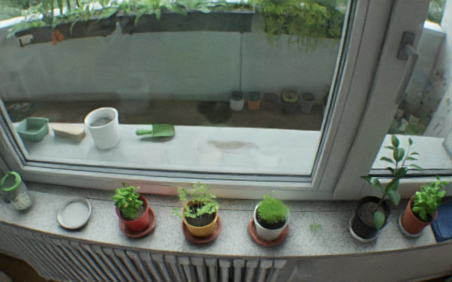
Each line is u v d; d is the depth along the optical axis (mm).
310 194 962
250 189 959
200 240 882
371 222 813
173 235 895
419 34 537
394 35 549
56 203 958
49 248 1078
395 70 608
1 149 903
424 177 888
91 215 933
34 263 1288
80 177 974
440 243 828
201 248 866
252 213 954
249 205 976
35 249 1139
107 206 962
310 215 944
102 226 906
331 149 821
